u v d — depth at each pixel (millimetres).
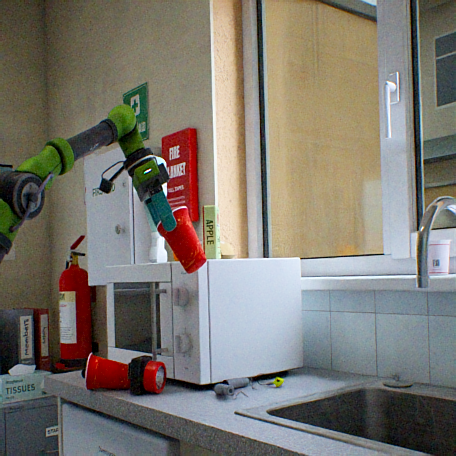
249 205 2148
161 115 2338
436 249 1411
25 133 3158
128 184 2254
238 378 1451
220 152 2094
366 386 1405
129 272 1678
